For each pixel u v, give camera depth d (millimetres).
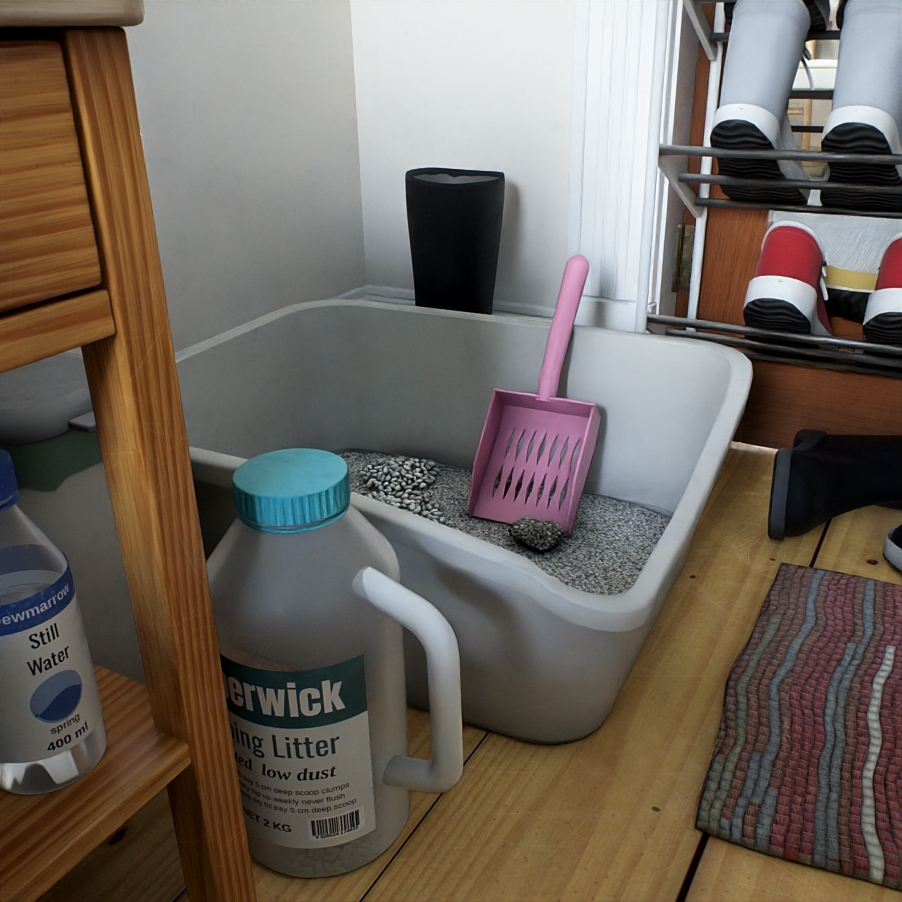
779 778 709
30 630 456
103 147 398
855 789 701
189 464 483
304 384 1162
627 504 1052
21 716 471
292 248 1243
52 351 398
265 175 1169
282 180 1199
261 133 1148
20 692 465
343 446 1210
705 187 1152
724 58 1103
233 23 1072
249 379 1070
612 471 1063
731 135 917
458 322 1099
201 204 1083
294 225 1237
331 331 1166
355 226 1359
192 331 1110
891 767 721
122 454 460
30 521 466
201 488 776
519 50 1161
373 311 1147
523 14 1141
